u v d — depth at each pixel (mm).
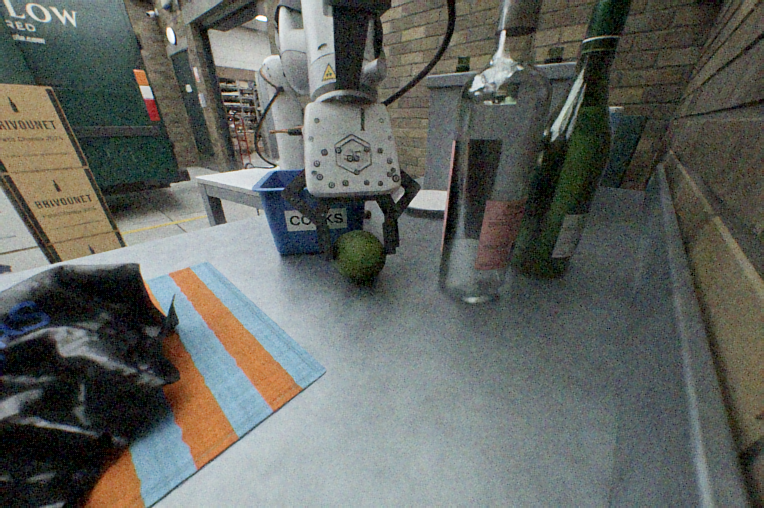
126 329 206
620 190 788
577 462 156
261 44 6585
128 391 159
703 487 81
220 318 263
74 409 158
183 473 148
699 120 515
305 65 345
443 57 1906
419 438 167
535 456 159
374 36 321
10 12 2018
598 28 251
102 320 195
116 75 2486
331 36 264
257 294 302
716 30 886
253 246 414
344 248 297
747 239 164
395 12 2026
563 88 470
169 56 5316
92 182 1339
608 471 153
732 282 154
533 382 204
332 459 156
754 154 193
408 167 2419
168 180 3000
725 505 77
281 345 233
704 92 572
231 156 5312
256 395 190
